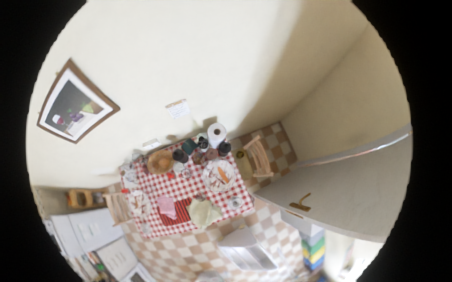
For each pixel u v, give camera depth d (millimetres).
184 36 240
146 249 1254
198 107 647
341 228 222
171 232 788
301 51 401
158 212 828
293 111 1460
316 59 473
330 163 978
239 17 217
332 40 280
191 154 971
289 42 340
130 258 975
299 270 1114
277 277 1115
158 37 208
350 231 164
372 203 147
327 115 927
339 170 696
